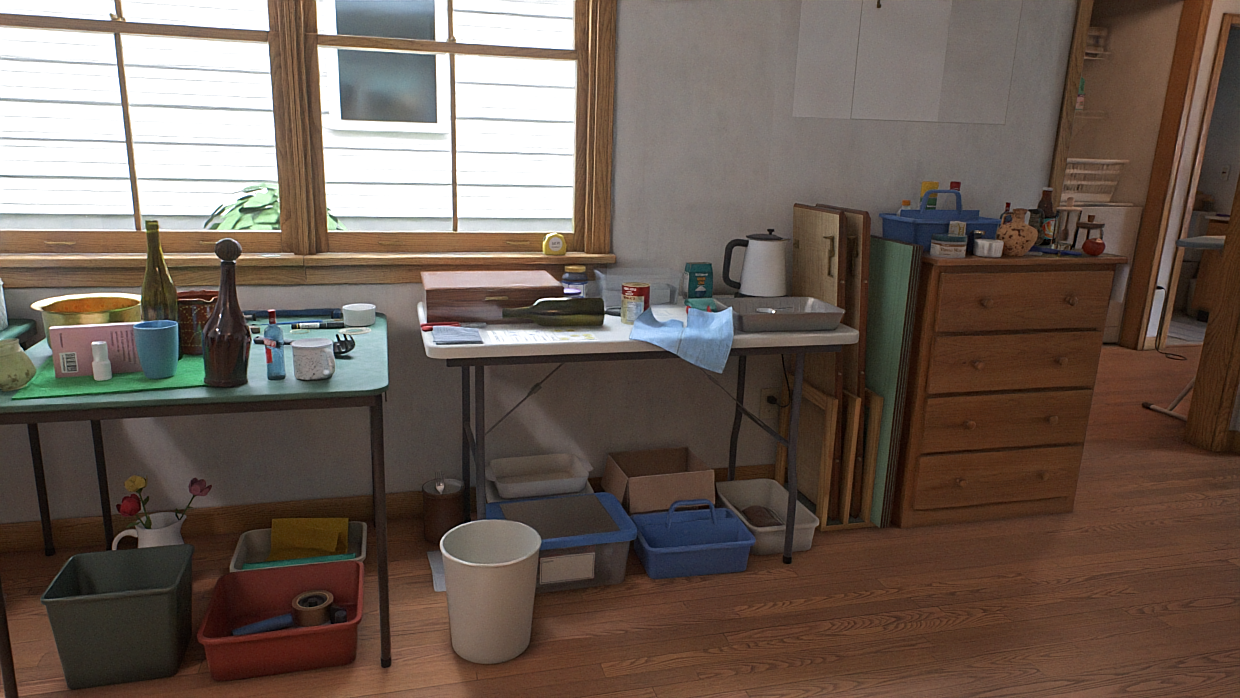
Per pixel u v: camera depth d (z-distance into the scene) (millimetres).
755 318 2322
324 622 2186
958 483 2836
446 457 2807
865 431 2862
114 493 2563
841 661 2109
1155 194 5359
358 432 2710
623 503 2754
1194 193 5345
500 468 2812
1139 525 2940
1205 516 3033
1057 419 2848
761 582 2472
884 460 2758
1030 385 2818
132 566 2073
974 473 2848
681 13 2653
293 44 2382
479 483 2289
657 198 2779
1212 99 5205
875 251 2767
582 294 2667
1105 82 5720
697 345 2241
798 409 2494
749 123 2798
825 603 2371
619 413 2931
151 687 1936
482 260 2629
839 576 2522
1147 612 2386
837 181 2932
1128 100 5551
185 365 1939
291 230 2540
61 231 2385
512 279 2446
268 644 1961
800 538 2650
